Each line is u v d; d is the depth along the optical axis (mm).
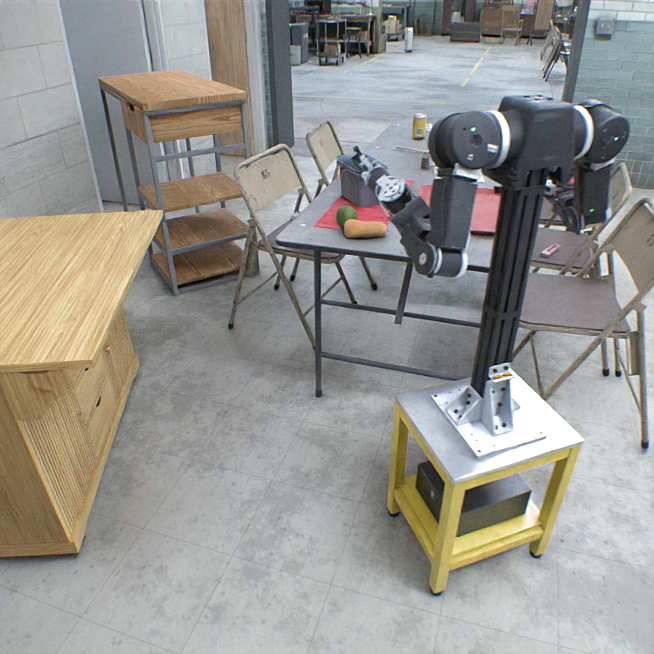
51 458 1436
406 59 11973
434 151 991
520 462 1270
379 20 12569
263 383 2273
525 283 1182
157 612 1434
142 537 1637
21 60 2443
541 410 1411
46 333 1279
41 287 1476
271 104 5004
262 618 1423
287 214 3905
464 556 1426
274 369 2354
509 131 962
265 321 2684
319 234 1720
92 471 1728
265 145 5157
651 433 1994
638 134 4216
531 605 1442
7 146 2458
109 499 1759
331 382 2275
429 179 2190
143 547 1607
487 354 1287
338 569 1546
